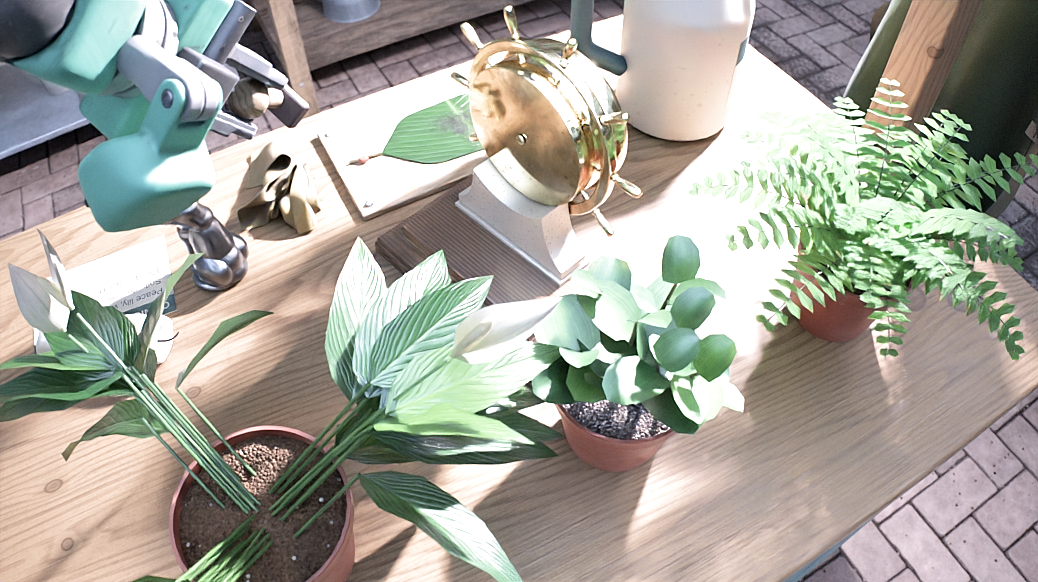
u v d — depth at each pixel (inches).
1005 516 54.83
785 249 26.61
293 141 31.05
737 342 24.14
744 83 32.93
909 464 21.09
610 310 17.61
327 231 27.70
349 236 27.50
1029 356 23.30
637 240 27.02
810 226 20.07
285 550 16.70
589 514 20.67
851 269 20.39
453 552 13.98
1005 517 54.78
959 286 18.65
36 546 20.01
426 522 14.48
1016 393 22.41
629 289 17.89
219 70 15.60
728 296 25.34
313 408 23.01
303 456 16.80
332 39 86.89
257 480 17.81
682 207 28.02
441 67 94.22
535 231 23.13
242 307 25.56
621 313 17.64
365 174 29.12
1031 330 23.97
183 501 17.54
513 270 24.26
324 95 91.33
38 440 22.28
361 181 28.88
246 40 100.65
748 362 23.65
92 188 13.40
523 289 23.76
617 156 21.34
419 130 30.56
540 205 23.29
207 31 15.57
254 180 29.54
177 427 16.45
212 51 16.13
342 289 17.08
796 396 22.78
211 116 13.62
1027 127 28.29
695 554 19.78
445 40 98.12
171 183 13.45
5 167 85.92
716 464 21.47
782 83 32.95
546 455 17.79
